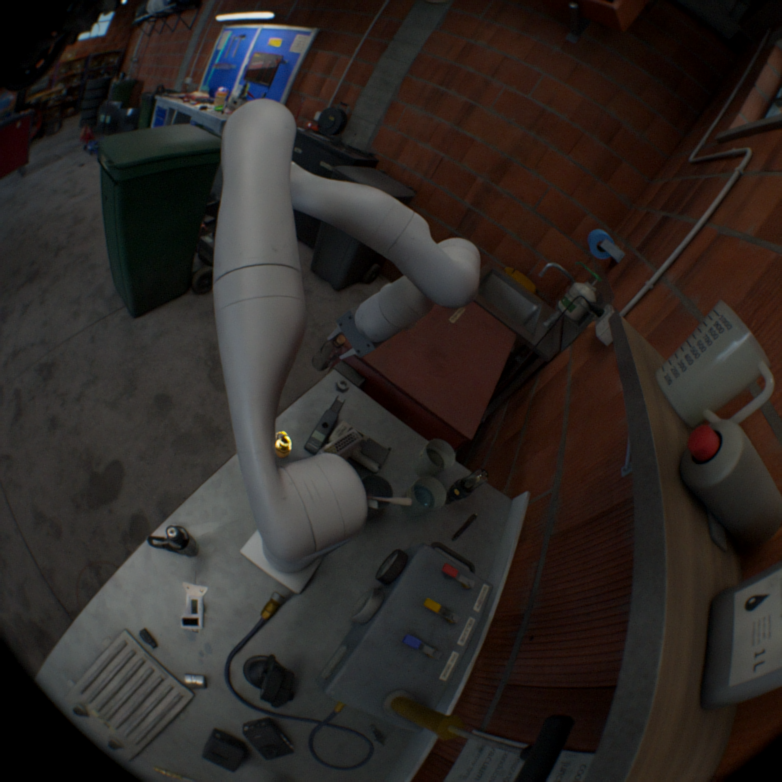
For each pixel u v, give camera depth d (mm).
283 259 261
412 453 745
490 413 1753
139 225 1012
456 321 1201
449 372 978
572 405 944
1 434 434
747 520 166
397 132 2181
